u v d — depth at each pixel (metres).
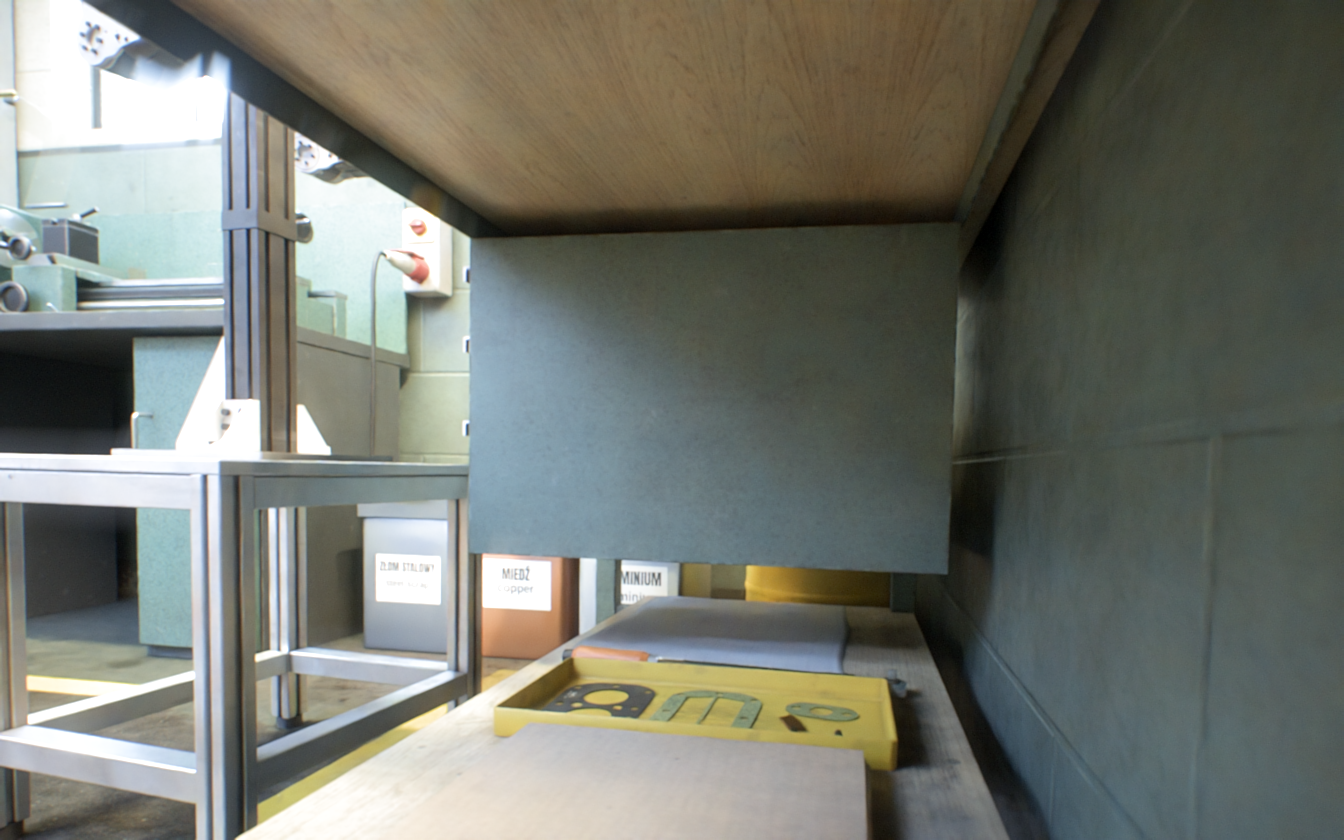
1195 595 0.374
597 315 0.941
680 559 0.938
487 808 0.508
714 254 0.911
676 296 0.922
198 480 0.732
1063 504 0.613
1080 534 0.565
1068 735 0.581
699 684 0.873
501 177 0.860
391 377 2.059
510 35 0.575
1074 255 0.603
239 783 0.765
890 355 0.881
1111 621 0.493
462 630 1.130
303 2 0.539
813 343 0.896
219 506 0.726
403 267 1.975
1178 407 0.401
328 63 0.621
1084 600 0.551
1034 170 0.752
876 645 1.118
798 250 0.893
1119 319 0.495
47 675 1.513
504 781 0.552
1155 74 0.446
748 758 0.606
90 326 1.592
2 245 1.727
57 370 2.107
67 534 2.147
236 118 0.941
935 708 0.823
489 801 0.518
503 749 0.614
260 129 0.939
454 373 2.151
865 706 0.815
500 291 0.962
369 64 0.622
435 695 1.061
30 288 1.789
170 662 1.629
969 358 1.149
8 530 0.849
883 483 0.889
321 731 0.872
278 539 1.229
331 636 1.851
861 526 0.896
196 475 0.732
